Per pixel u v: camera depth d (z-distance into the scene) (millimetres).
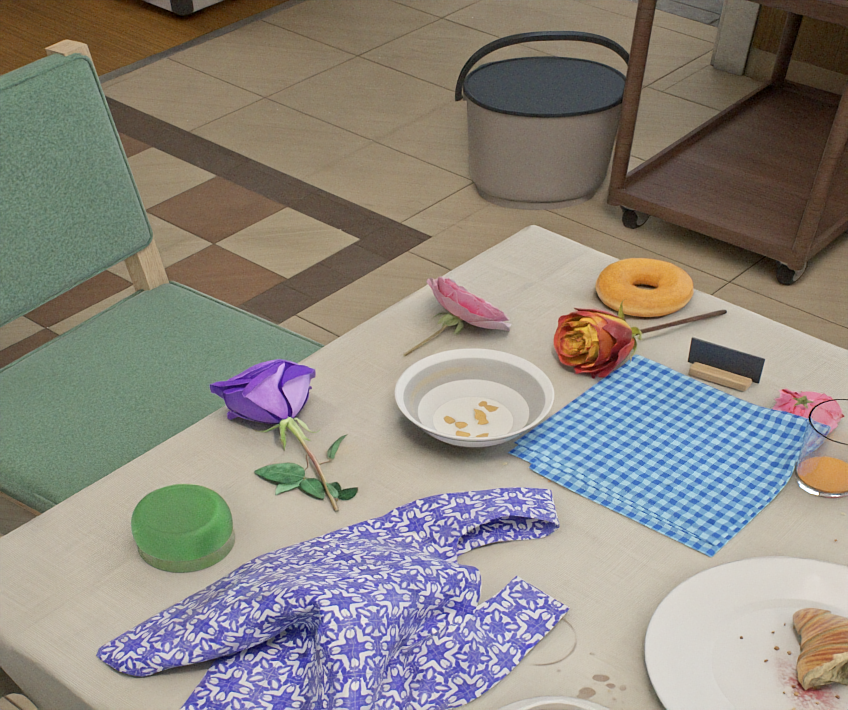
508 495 1239
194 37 3472
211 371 1775
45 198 1689
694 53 3414
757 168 2780
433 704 1075
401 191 2918
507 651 1116
